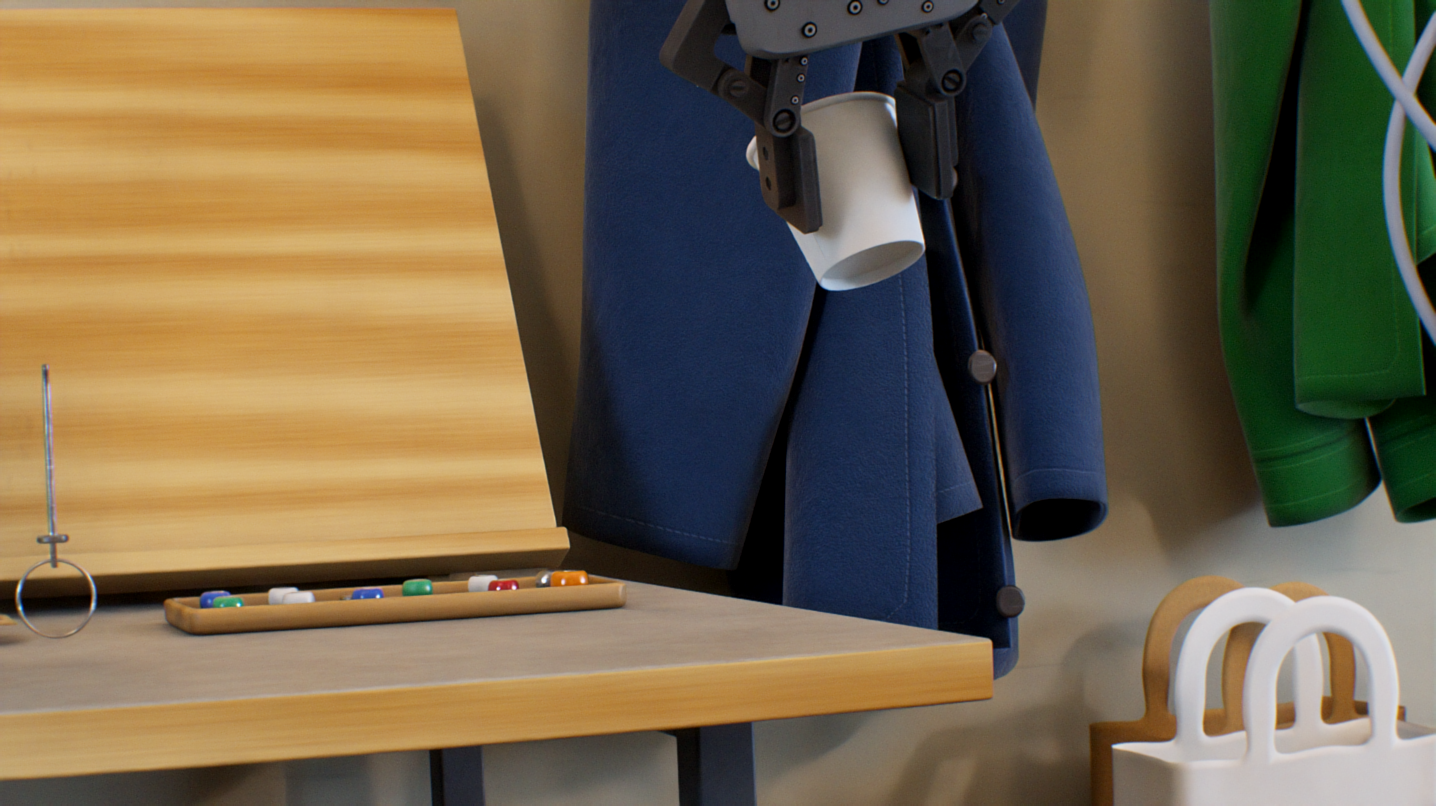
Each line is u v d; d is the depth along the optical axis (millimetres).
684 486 1343
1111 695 1594
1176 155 1614
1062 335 1374
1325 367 1484
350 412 1261
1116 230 1598
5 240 1252
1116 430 1597
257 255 1290
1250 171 1519
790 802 1519
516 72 1463
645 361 1357
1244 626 1471
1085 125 1591
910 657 875
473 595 1062
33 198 1268
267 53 1353
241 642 988
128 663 916
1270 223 1572
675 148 1363
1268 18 1493
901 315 1339
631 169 1374
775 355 1332
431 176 1344
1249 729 1364
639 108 1375
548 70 1470
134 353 1242
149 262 1270
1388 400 1543
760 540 1439
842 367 1337
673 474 1345
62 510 1191
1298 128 1517
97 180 1284
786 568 1342
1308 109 1504
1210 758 1451
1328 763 1377
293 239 1301
